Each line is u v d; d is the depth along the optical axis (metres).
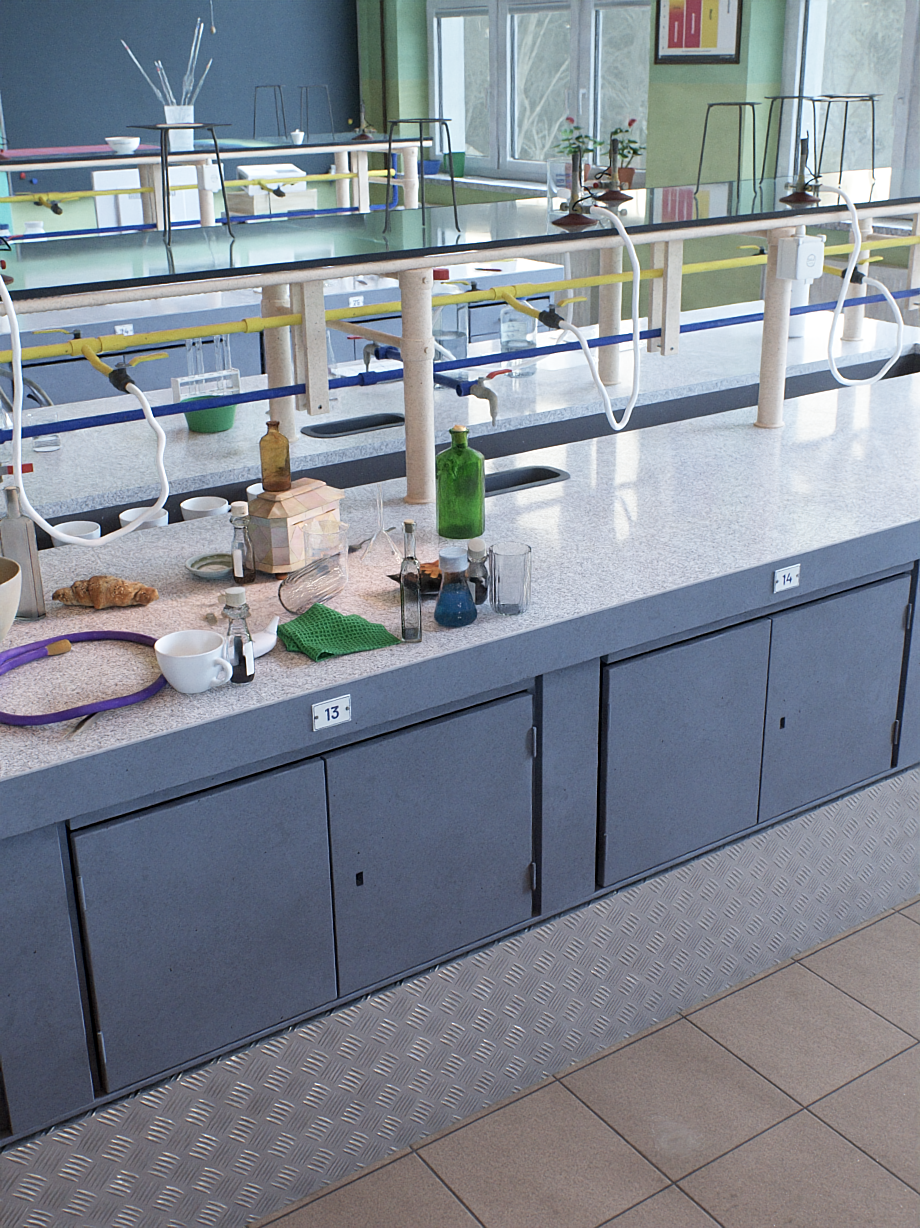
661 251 3.307
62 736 1.819
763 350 3.175
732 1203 2.226
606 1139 2.361
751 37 6.513
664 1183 2.267
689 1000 2.674
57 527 2.754
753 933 2.726
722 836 2.583
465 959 2.299
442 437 3.258
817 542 2.476
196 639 1.978
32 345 4.559
